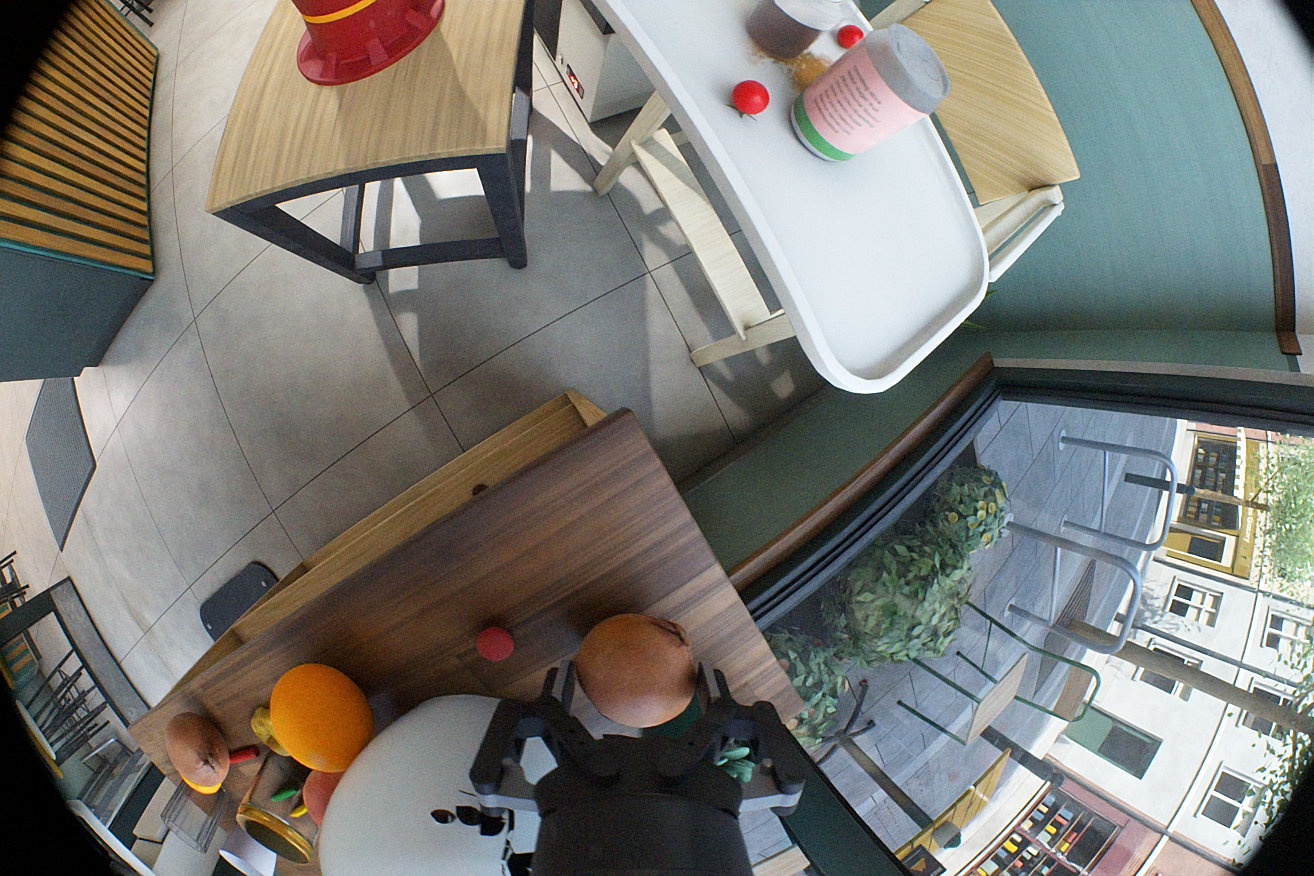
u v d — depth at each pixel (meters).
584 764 0.120
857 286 0.293
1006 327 0.809
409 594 0.209
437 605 0.215
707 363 0.968
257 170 0.256
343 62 0.264
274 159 0.263
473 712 0.192
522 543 0.230
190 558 0.595
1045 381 0.604
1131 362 0.432
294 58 0.240
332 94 0.276
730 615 0.278
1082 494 2.056
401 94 0.307
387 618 0.204
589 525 0.242
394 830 0.086
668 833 0.077
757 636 0.288
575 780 0.116
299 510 0.746
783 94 0.262
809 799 0.254
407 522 0.498
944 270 0.326
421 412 0.843
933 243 0.320
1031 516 1.724
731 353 0.849
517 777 0.117
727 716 0.162
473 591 0.222
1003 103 0.386
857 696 1.387
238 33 0.426
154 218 0.454
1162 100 0.204
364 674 0.198
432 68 0.313
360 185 0.634
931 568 0.649
